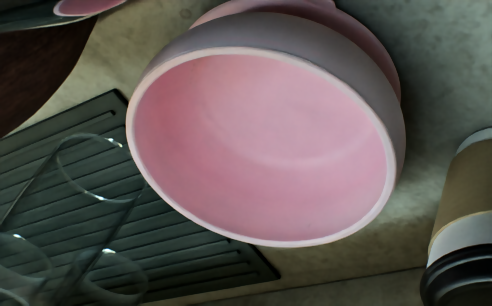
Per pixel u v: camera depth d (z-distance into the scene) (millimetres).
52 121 378
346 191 318
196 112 329
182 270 450
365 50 288
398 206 356
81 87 358
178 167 326
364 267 400
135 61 334
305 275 422
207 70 312
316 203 327
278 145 334
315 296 414
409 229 366
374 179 303
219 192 334
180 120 326
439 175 332
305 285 429
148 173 302
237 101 321
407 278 382
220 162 340
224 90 318
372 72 251
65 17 241
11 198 445
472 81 289
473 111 300
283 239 312
